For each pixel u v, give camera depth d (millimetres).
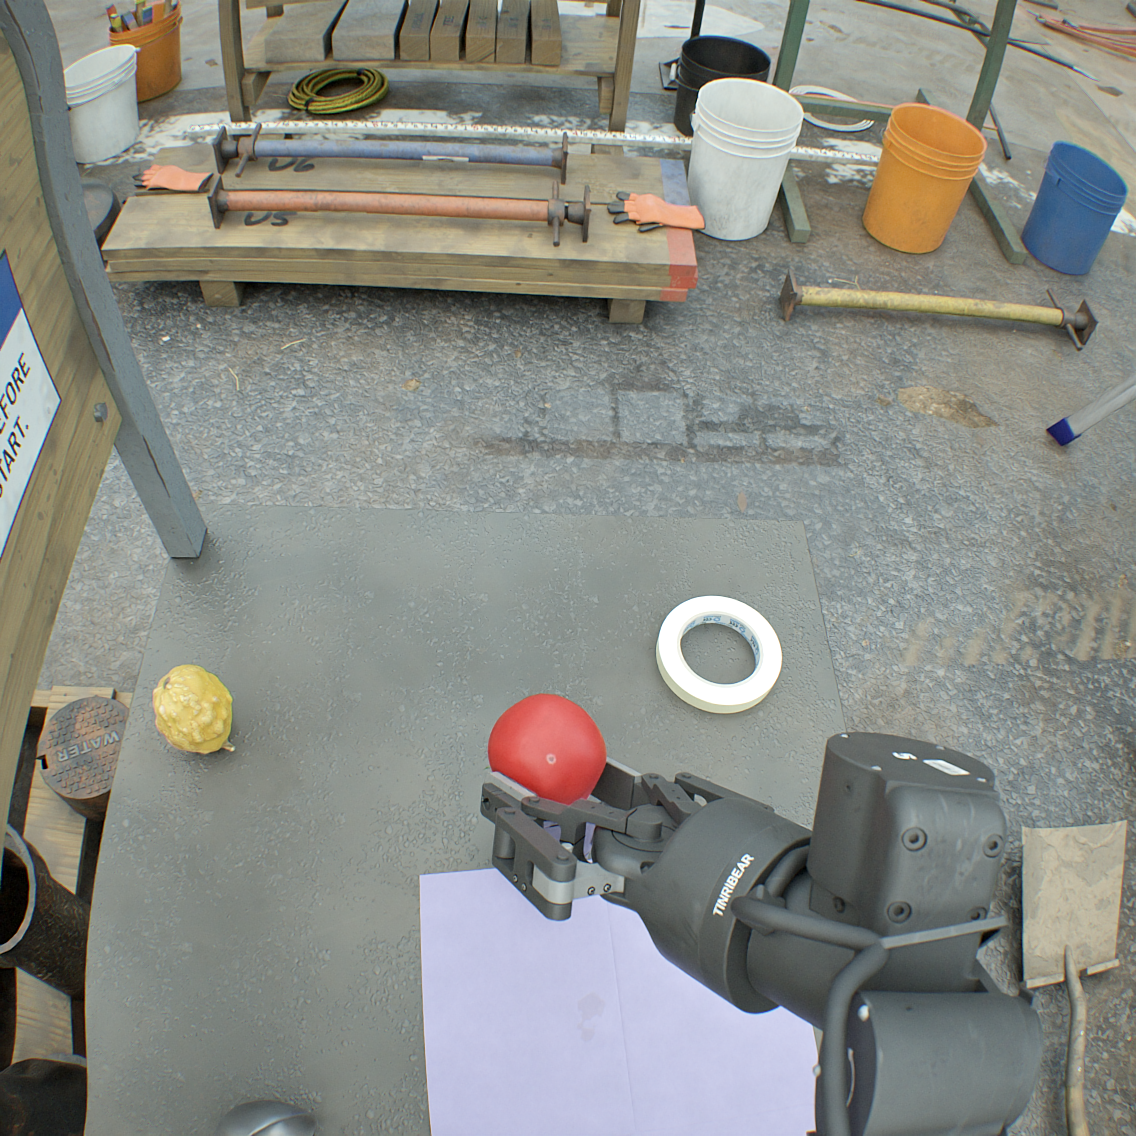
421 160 2421
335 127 2657
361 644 837
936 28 3900
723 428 2214
